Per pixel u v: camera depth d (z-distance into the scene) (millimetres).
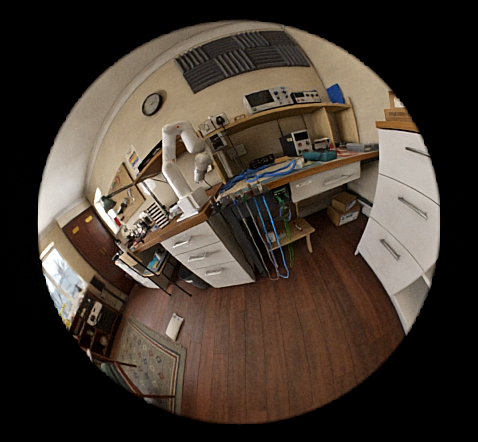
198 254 565
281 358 271
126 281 1356
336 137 595
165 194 984
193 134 386
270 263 887
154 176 831
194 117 585
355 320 220
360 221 653
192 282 813
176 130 340
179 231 462
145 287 1292
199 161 454
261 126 652
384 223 221
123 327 580
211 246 524
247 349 384
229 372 255
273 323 484
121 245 757
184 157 788
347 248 590
